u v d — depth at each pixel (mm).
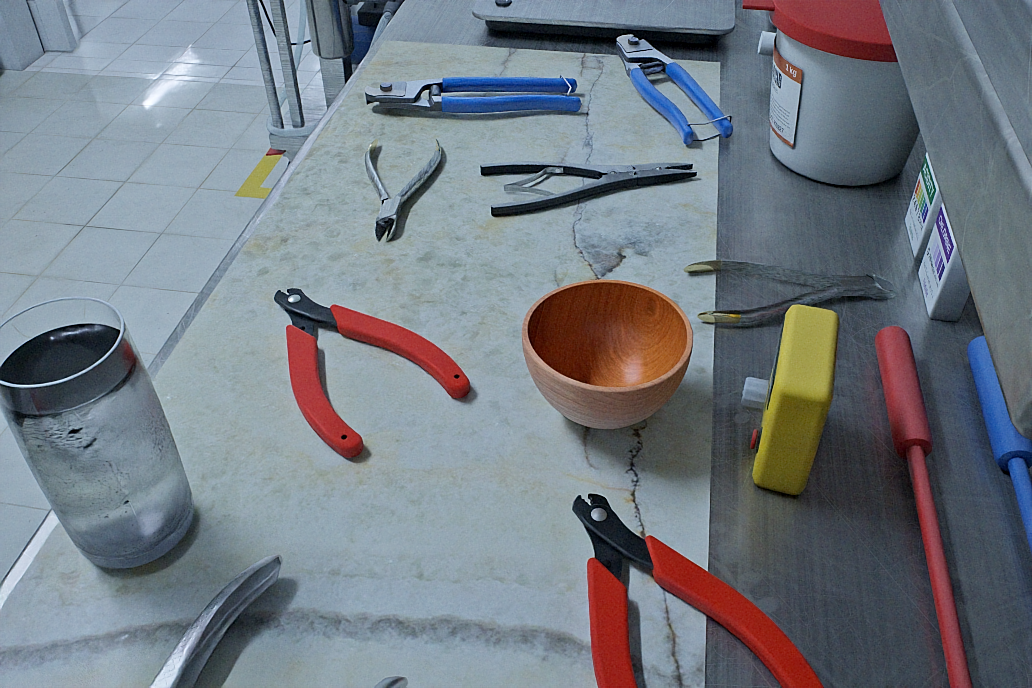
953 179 119
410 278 672
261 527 505
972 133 113
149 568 485
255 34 2106
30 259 2160
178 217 2286
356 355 610
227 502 518
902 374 560
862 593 471
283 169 2453
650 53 914
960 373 593
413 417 566
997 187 103
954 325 629
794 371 477
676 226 719
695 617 460
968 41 121
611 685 422
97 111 2718
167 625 459
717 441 551
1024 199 95
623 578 478
